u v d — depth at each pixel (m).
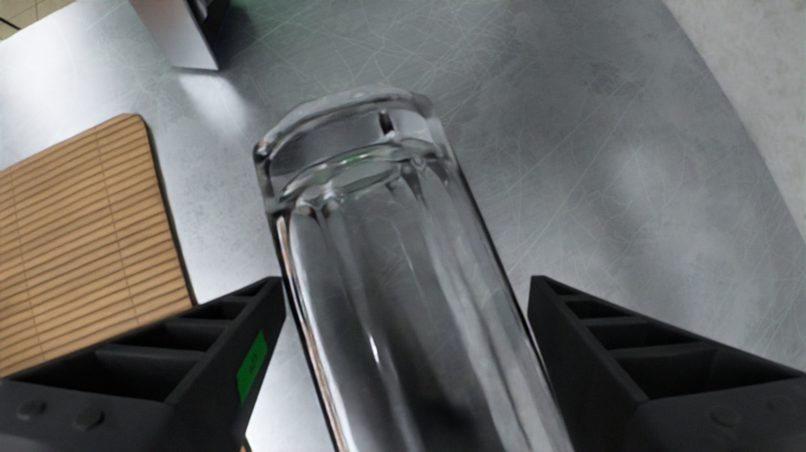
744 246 0.181
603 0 0.206
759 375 0.069
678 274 0.175
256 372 0.096
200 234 0.162
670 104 0.194
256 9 0.187
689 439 0.052
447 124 0.181
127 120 0.167
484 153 0.179
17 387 0.059
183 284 0.154
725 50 0.194
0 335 0.141
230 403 0.081
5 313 0.144
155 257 0.155
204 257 0.160
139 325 0.149
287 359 0.155
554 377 0.100
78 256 0.152
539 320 0.114
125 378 0.076
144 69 0.176
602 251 0.174
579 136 0.185
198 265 0.160
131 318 0.149
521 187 0.177
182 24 0.145
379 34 0.189
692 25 0.206
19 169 0.157
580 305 0.105
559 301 0.103
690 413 0.057
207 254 0.161
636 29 0.203
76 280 0.150
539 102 0.187
